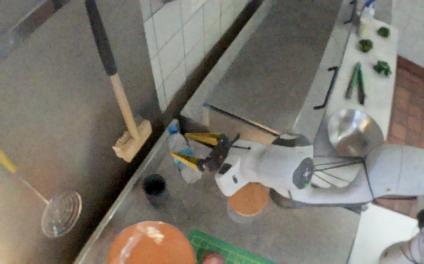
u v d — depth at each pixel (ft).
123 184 3.842
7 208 2.048
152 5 2.881
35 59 1.857
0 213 1.982
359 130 3.807
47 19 1.769
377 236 3.621
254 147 2.224
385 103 4.173
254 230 3.266
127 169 3.790
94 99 2.667
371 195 2.010
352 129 3.843
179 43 3.738
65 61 2.142
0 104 1.707
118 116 3.147
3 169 1.907
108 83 2.765
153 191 3.506
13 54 1.660
